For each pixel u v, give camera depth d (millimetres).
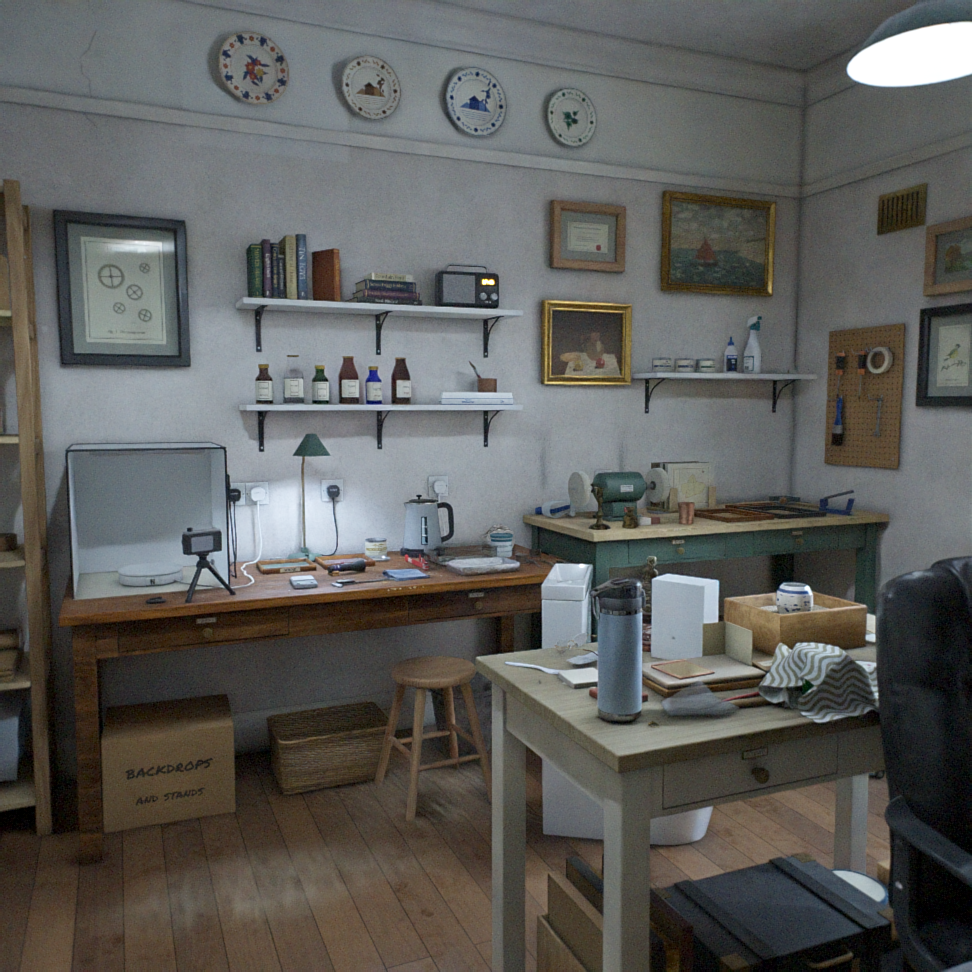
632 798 1506
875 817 2914
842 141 4052
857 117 3970
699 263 4079
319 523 3494
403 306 3349
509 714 1944
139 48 3103
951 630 1474
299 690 3520
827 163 4138
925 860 1443
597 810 2731
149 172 3147
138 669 3274
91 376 3128
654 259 4002
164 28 3129
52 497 3112
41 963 2173
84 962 2173
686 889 2027
